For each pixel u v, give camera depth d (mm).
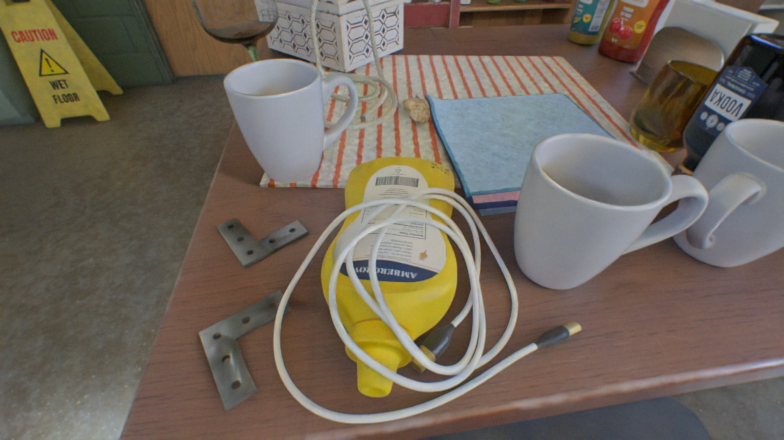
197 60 2279
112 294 1133
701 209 231
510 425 474
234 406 214
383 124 455
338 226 326
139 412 211
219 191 360
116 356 987
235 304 265
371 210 266
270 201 350
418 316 212
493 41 710
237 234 311
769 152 284
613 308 266
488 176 362
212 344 238
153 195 1487
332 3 497
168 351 238
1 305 1099
